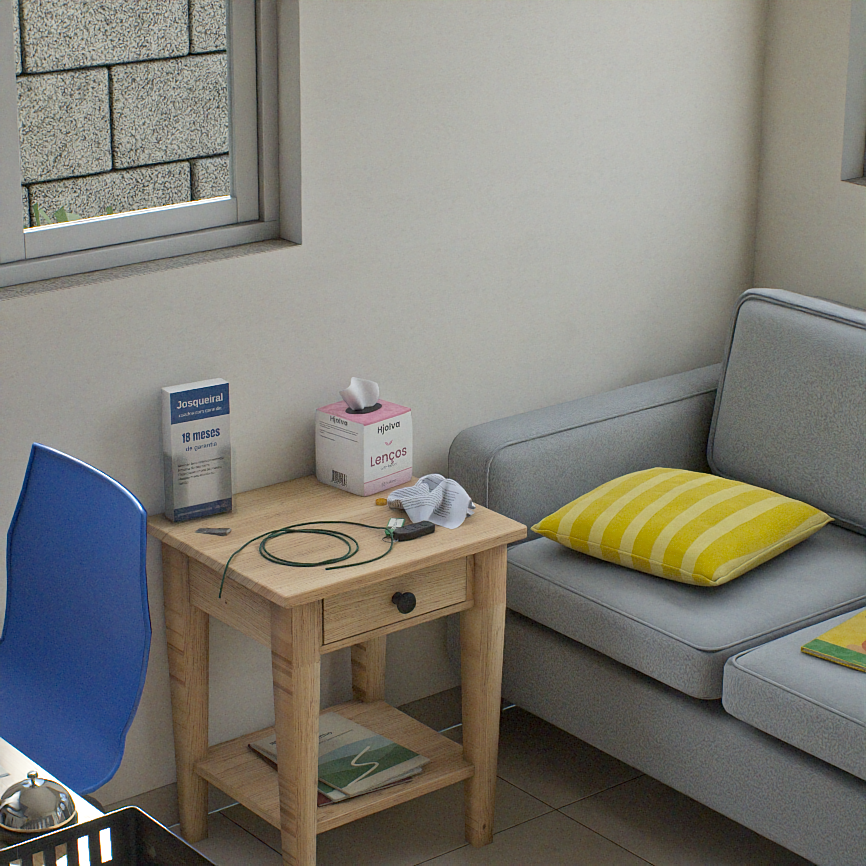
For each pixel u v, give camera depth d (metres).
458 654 3.904
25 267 3.336
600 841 3.678
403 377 3.780
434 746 3.671
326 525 3.483
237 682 3.725
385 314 3.720
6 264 3.331
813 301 3.884
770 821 3.389
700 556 3.510
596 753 3.977
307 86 3.501
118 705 2.944
